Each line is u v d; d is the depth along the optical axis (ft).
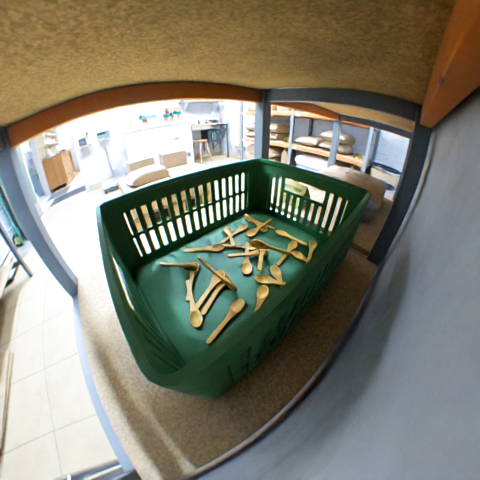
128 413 0.412
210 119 10.678
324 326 0.804
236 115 9.784
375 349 0.335
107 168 7.912
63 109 0.477
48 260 0.724
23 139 0.369
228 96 1.125
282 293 0.359
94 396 0.447
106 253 0.453
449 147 0.296
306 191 1.880
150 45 0.305
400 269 0.573
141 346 0.254
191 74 0.733
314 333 0.778
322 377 0.601
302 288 0.440
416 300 0.275
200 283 1.009
